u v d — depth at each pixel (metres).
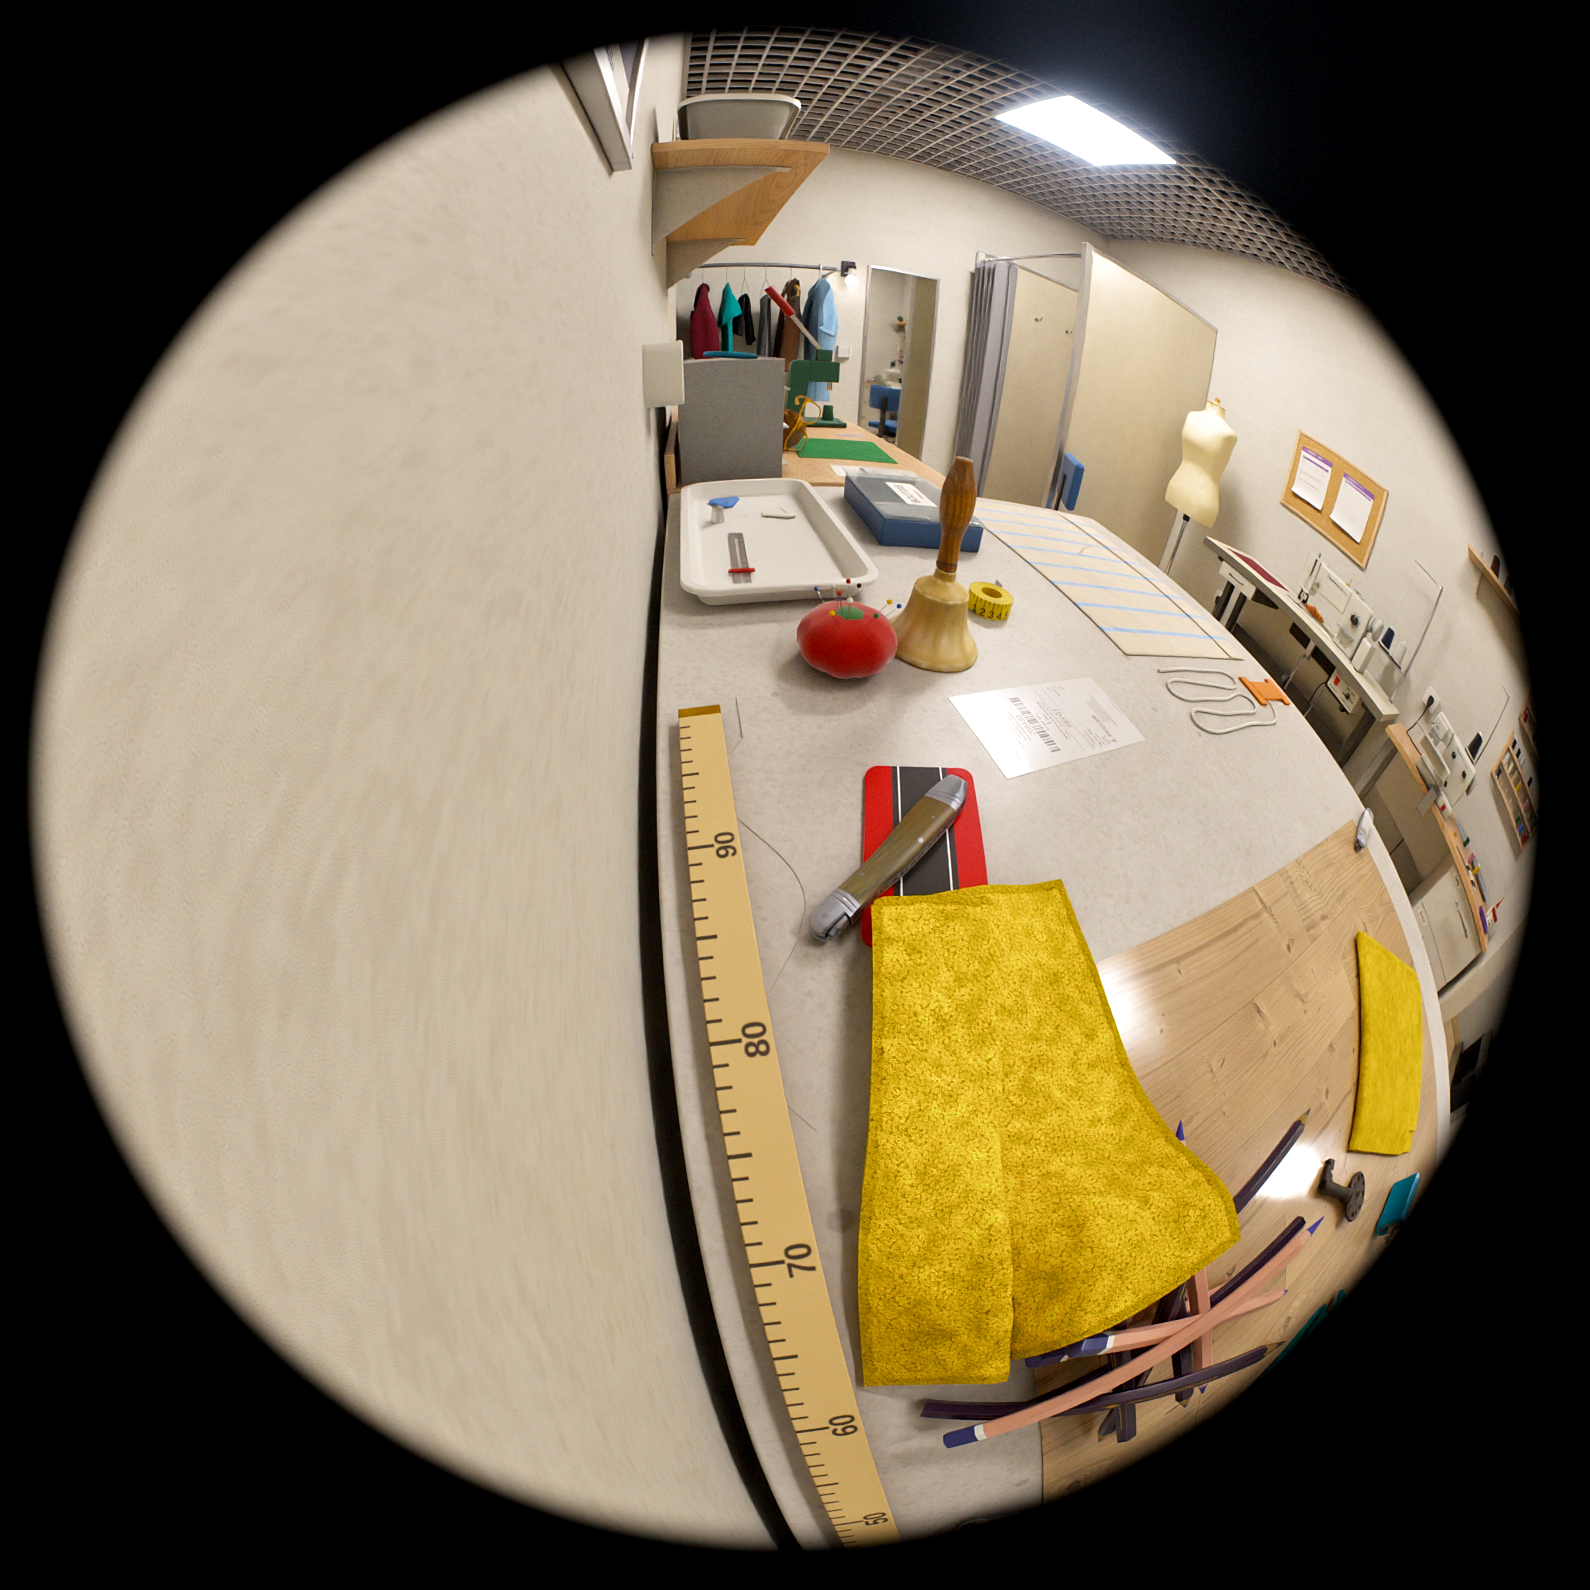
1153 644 0.437
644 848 0.312
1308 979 0.185
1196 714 0.363
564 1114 0.100
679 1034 0.200
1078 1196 0.119
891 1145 0.155
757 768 0.301
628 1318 0.077
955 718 0.336
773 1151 0.159
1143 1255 0.079
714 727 0.307
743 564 0.471
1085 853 0.264
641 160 0.171
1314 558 1.000
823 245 1.556
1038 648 0.405
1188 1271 0.062
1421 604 0.525
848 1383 0.084
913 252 1.584
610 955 0.185
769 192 0.387
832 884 0.252
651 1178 0.157
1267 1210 0.092
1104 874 0.254
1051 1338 0.070
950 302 1.866
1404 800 0.797
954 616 0.351
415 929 0.062
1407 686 0.736
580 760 0.181
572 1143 0.099
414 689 0.068
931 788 0.271
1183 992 0.200
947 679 0.364
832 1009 0.210
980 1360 0.079
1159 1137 0.132
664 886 0.248
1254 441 1.221
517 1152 0.071
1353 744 1.086
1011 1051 0.188
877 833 0.268
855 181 1.150
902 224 1.414
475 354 0.068
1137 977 0.210
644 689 0.394
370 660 0.055
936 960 0.202
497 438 0.093
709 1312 0.157
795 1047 0.198
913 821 0.256
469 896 0.083
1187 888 0.245
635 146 0.130
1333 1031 0.152
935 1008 0.189
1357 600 0.824
